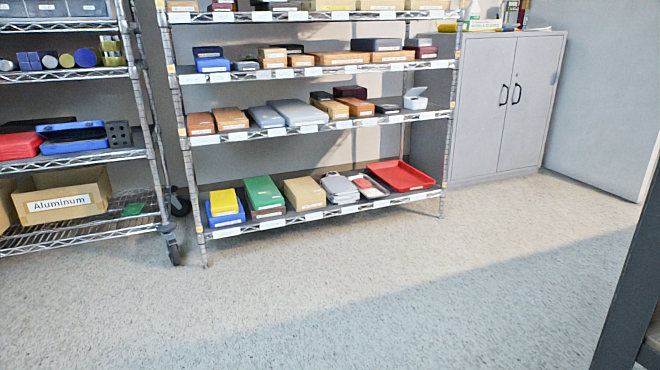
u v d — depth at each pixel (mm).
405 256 1653
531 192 2250
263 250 1723
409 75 2434
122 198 2083
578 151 2345
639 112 1980
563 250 1669
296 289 1460
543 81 2258
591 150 2263
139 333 1263
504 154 2359
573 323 1262
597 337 1203
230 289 1468
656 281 726
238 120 1480
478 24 2154
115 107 1917
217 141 1421
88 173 1815
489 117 2212
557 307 1335
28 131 1543
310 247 1738
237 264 1625
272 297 1419
